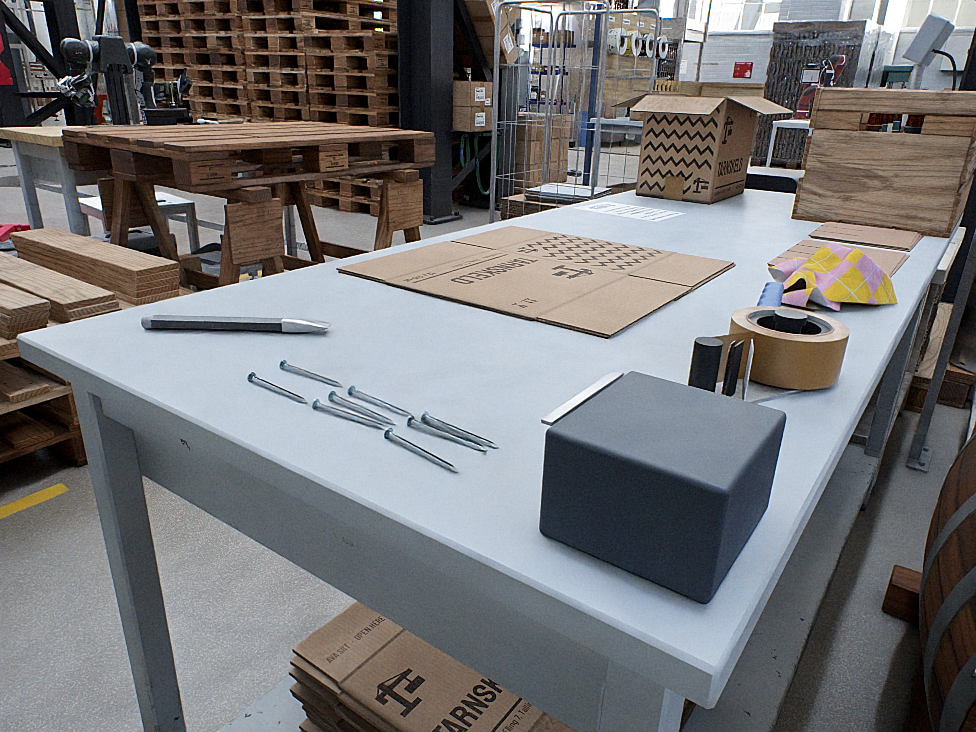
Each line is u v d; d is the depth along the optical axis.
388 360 0.700
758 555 0.427
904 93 1.360
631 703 0.420
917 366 2.671
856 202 1.460
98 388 0.654
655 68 5.739
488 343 0.754
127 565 0.830
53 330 0.748
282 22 6.043
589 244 1.206
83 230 2.838
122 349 0.704
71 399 2.006
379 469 0.505
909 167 1.390
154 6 7.080
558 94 13.375
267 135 2.630
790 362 0.644
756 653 1.248
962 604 0.911
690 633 0.364
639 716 0.419
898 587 1.578
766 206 1.698
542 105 14.934
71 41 3.202
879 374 0.736
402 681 0.949
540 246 1.179
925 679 0.994
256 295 0.889
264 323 0.754
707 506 0.362
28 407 2.397
